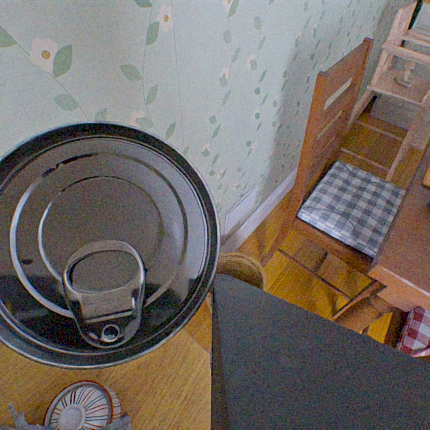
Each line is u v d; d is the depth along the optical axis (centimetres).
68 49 30.3
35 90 29.8
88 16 30.0
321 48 90.4
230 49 53.1
